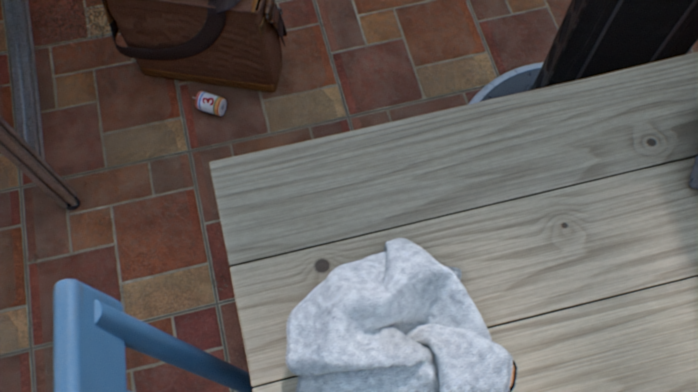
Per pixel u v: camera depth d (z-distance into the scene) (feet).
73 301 1.587
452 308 1.934
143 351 1.954
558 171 2.340
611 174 2.336
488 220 2.268
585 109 2.440
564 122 2.419
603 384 2.051
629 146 2.378
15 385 4.537
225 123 5.345
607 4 3.255
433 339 1.823
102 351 1.662
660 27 3.327
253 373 2.068
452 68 5.542
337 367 1.751
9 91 5.467
